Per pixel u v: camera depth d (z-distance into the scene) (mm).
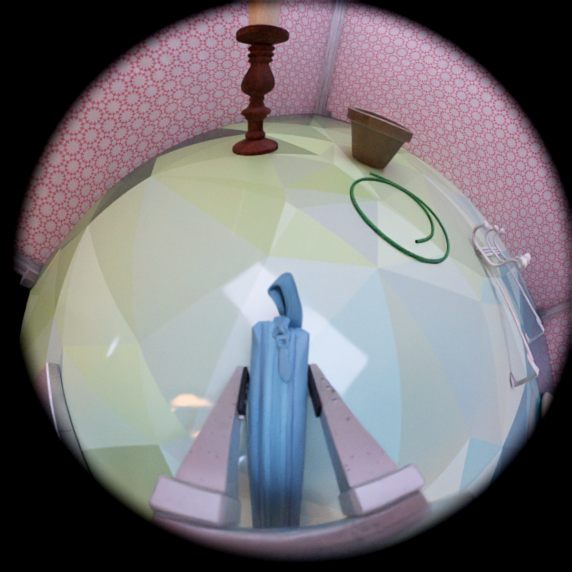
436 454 61
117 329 96
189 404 84
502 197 217
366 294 137
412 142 385
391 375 107
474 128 161
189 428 75
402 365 111
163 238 144
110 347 86
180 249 140
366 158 244
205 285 127
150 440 57
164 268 130
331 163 240
